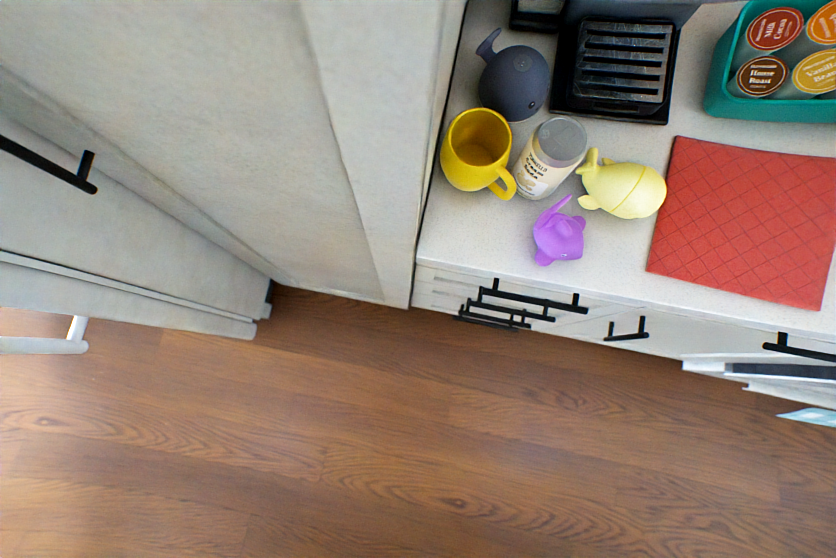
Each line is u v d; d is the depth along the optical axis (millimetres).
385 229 594
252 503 1456
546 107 672
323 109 344
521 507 1447
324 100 331
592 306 921
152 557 1436
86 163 530
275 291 1560
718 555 1427
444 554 1428
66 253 625
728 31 653
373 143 363
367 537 1437
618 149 661
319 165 451
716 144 653
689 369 1420
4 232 541
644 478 1458
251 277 1296
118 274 733
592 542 1431
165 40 303
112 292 730
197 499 1459
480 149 657
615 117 655
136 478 1471
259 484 1464
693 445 1473
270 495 1459
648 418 1486
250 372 1519
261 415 1497
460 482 1460
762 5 647
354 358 1522
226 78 331
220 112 385
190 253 938
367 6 225
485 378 1509
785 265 626
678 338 1092
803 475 1462
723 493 1452
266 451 1479
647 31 644
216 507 1455
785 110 632
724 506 1447
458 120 585
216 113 388
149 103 397
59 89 414
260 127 396
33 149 555
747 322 637
